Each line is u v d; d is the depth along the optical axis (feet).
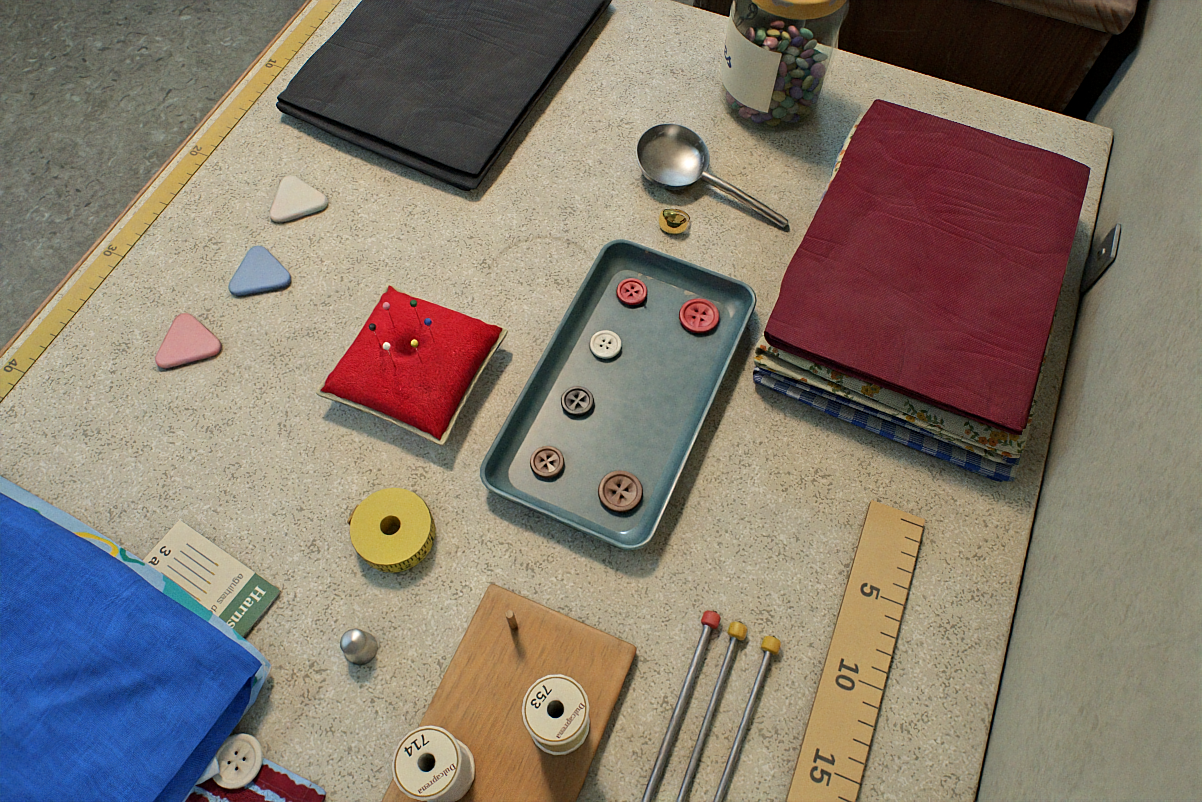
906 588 1.589
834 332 1.662
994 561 1.631
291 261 1.941
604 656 1.514
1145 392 1.416
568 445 1.725
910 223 1.784
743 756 1.471
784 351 1.711
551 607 1.586
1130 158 1.962
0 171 5.295
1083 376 1.726
